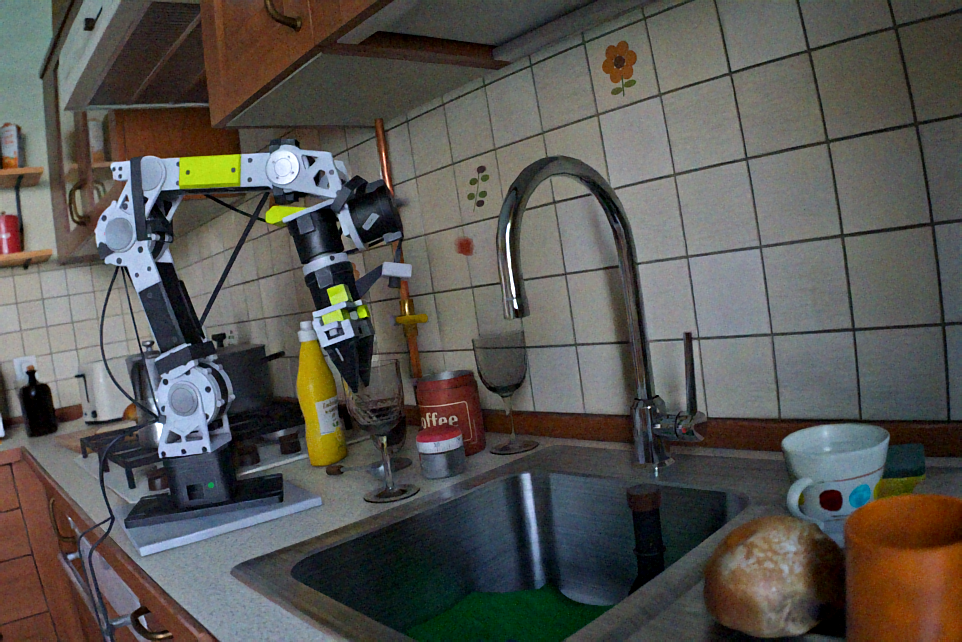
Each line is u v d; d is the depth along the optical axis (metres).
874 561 0.300
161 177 0.833
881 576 0.297
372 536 0.741
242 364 1.445
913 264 0.623
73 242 2.073
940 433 0.612
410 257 1.246
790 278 0.732
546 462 0.901
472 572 0.820
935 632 0.281
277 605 0.571
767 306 0.760
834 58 0.649
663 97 0.818
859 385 0.689
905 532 0.348
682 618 0.452
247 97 0.952
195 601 0.594
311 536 0.748
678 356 0.861
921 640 0.284
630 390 0.926
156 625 0.874
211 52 1.033
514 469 0.893
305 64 0.858
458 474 0.920
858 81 0.634
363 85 0.991
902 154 0.614
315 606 0.556
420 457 0.925
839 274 0.687
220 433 0.921
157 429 1.151
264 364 1.507
